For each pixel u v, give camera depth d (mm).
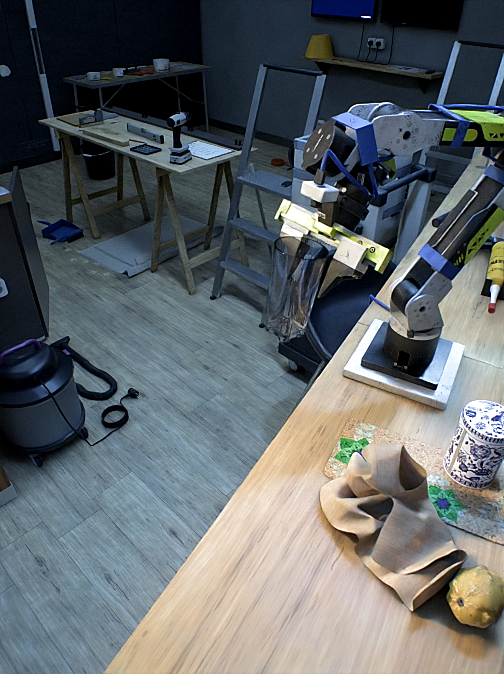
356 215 684
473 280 1222
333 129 630
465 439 695
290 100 5390
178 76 5897
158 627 571
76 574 1688
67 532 1815
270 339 2772
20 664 1455
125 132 3219
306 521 687
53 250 3595
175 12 5498
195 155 2819
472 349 1000
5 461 2070
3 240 2176
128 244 3668
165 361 2609
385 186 1764
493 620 538
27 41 4551
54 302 3046
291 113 5456
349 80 4803
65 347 2642
